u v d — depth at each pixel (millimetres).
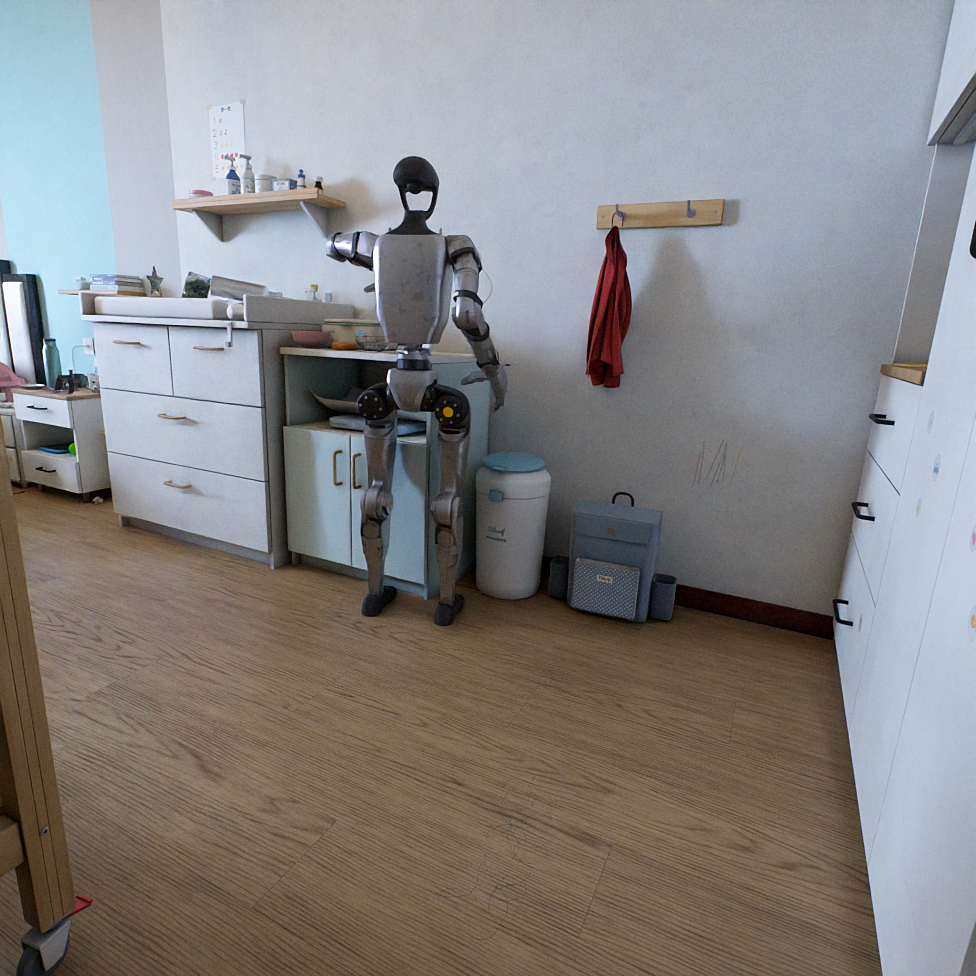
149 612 1832
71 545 2340
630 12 1763
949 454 874
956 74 1273
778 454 1818
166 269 2850
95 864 980
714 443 1895
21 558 697
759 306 1763
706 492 1935
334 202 2270
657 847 1061
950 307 1006
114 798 1117
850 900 975
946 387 950
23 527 2515
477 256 1587
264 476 2094
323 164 2341
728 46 1671
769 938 906
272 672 1544
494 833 1075
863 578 1414
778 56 1625
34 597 1897
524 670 1604
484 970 843
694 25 1697
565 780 1212
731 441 1871
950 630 748
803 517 1821
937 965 622
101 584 2010
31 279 3298
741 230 1745
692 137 1754
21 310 3334
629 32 1774
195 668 1547
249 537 2189
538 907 940
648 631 1849
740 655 1730
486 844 1051
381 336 2087
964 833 608
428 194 2167
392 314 1635
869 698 1143
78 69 2850
